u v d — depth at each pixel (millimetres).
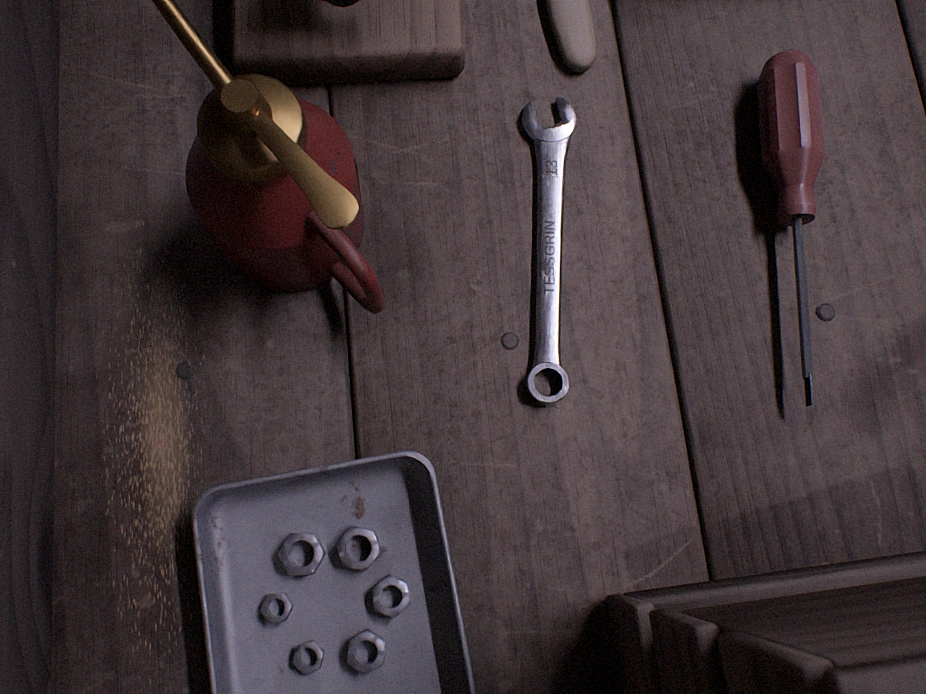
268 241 328
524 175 408
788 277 397
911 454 377
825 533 368
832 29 431
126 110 414
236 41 393
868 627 203
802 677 173
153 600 358
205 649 353
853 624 210
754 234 402
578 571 362
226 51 423
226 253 361
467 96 418
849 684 160
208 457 373
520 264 397
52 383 374
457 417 378
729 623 238
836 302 394
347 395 382
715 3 434
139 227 399
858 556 366
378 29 395
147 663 352
